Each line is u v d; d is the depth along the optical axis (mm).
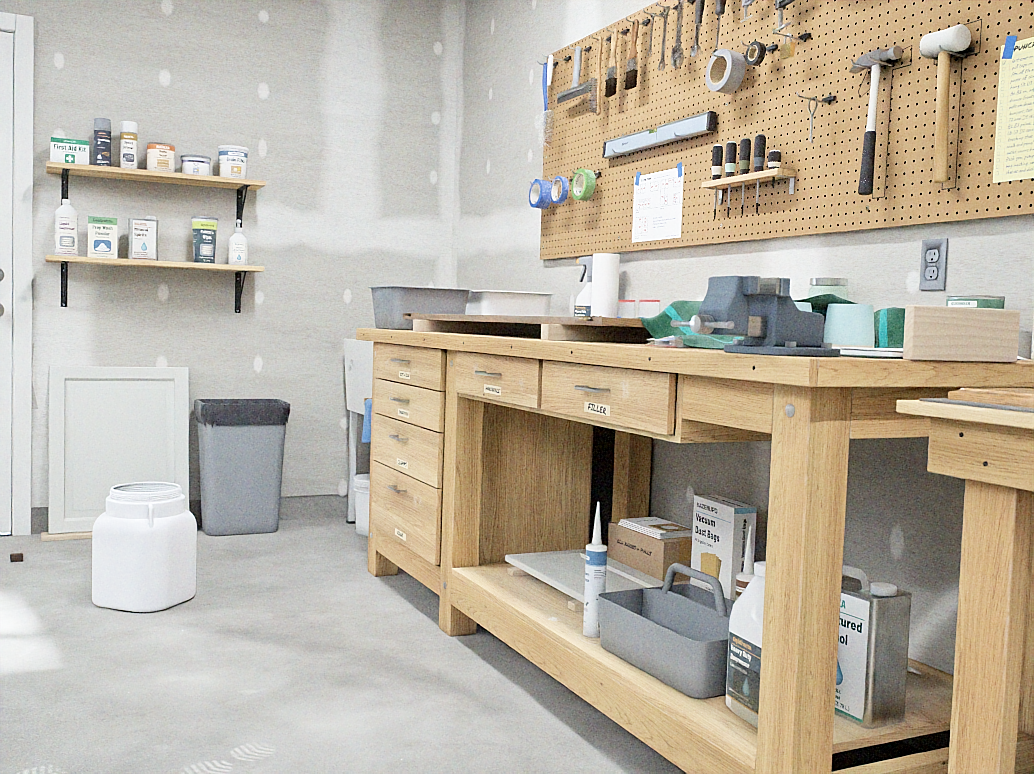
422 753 2170
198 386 4374
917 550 2278
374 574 3634
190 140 4292
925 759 1778
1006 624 1450
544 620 2470
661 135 3128
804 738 1637
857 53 2419
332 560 3860
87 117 4114
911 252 2298
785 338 1628
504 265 4298
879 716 1866
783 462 1649
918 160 2250
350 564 3807
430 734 2271
